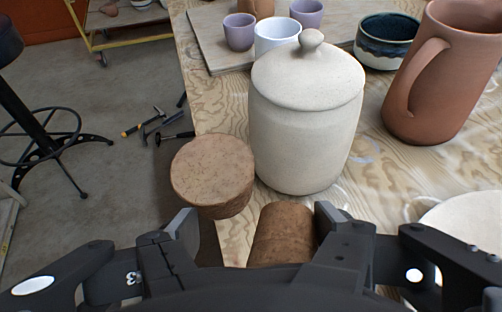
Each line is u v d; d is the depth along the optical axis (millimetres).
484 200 356
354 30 667
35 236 1406
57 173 1647
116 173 1627
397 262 100
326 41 643
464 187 411
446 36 344
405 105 394
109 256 102
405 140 467
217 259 1294
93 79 2209
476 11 391
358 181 426
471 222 344
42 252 1353
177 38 713
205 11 763
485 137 468
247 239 378
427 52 345
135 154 1710
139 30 2664
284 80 299
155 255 82
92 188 1570
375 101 535
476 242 336
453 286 79
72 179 1477
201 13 756
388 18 600
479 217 346
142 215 1452
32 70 2325
